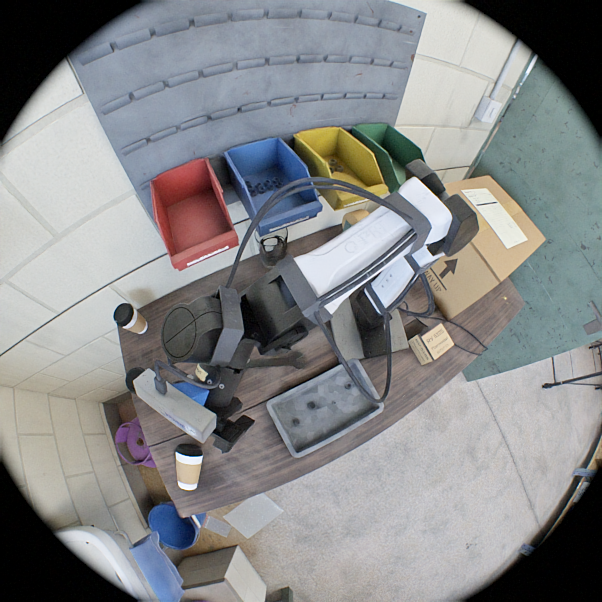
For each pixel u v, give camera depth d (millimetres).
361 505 1061
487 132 624
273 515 1025
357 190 223
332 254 243
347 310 634
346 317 626
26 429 475
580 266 510
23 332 390
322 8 190
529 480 1016
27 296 338
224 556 802
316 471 1157
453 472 1123
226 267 694
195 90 250
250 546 919
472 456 1159
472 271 496
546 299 699
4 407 416
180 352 206
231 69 242
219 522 977
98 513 575
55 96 141
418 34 253
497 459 1129
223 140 354
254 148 389
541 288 712
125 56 153
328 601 739
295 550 922
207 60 215
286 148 376
